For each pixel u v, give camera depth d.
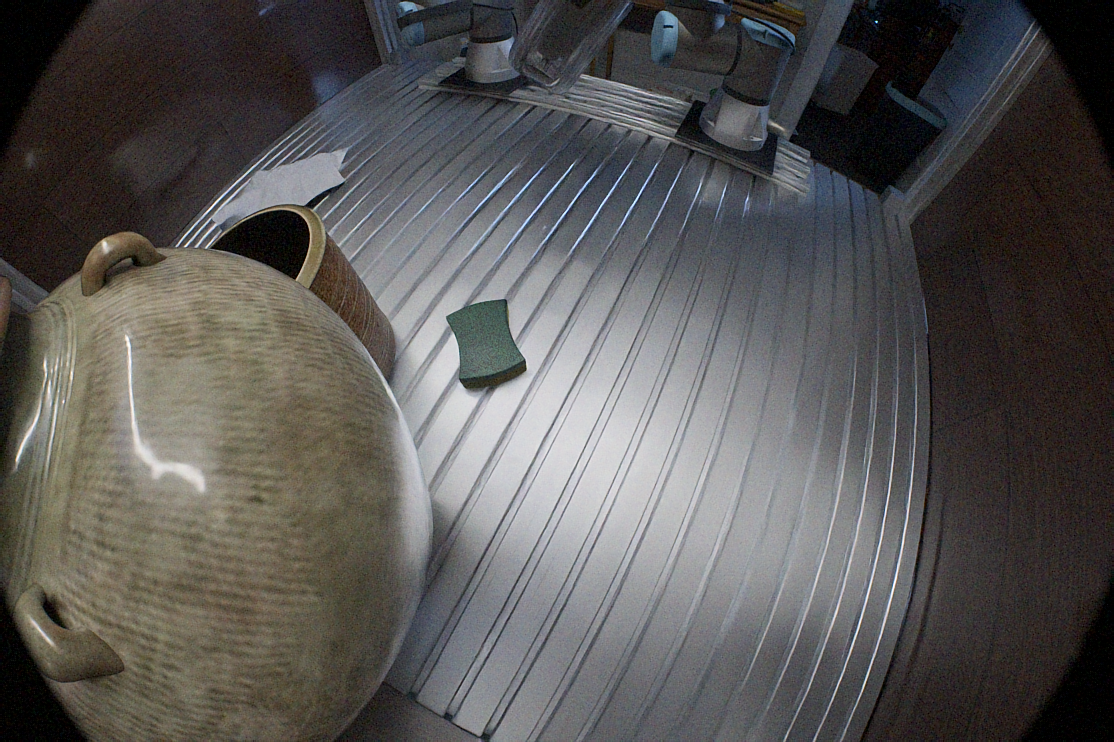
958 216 0.385
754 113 0.480
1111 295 0.122
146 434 0.055
